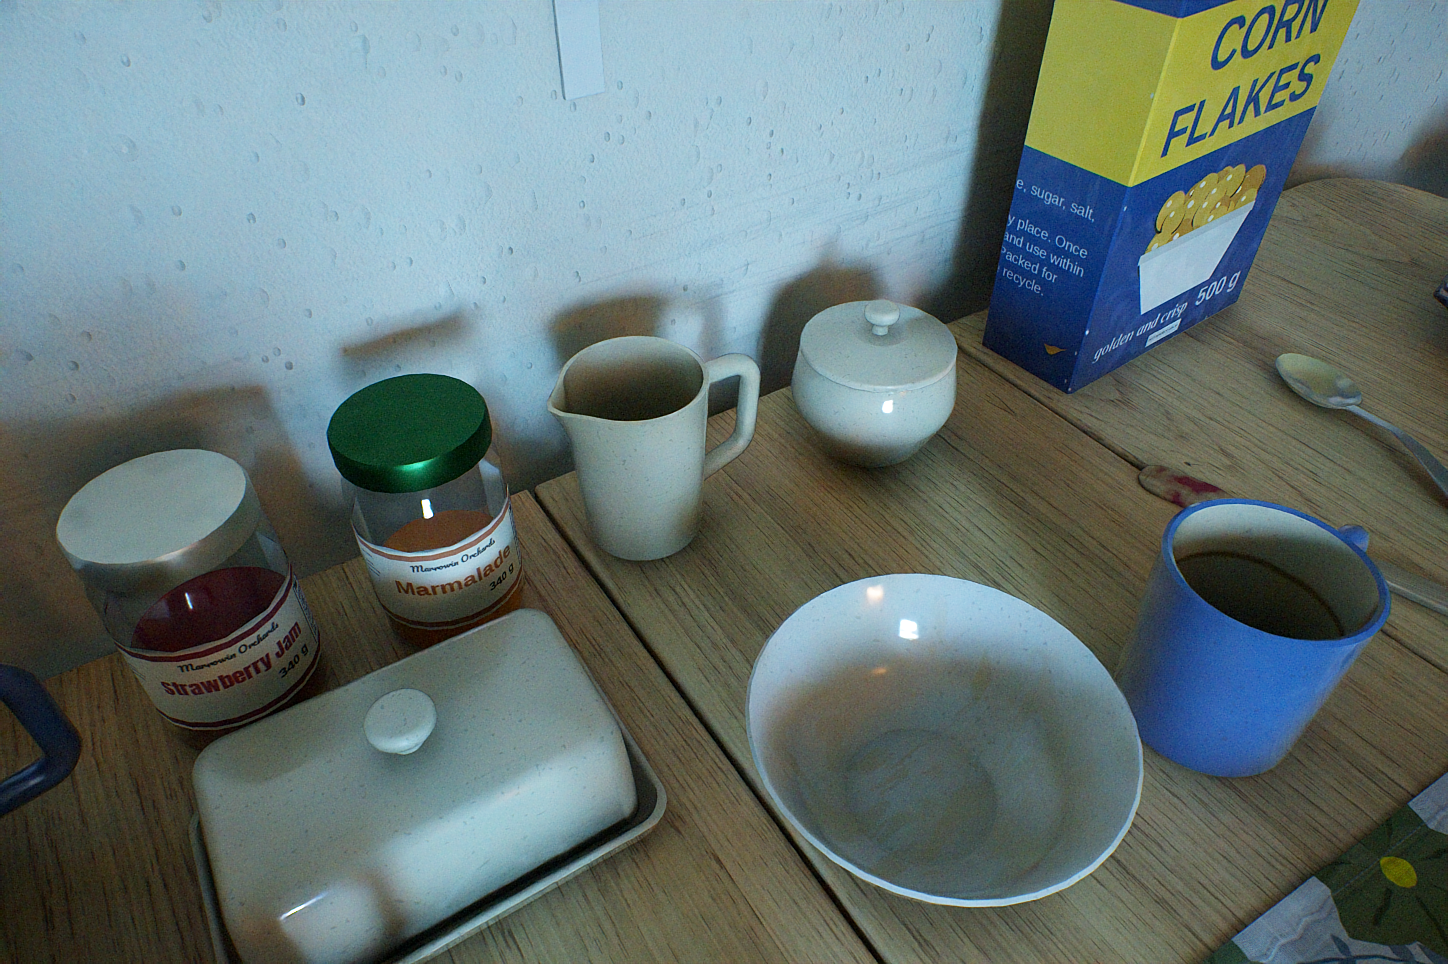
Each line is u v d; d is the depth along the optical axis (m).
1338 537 0.414
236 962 0.370
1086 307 0.607
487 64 0.461
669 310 0.604
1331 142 0.934
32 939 0.388
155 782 0.437
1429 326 0.709
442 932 0.379
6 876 0.406
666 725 0.456
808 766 0.417
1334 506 0.569
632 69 0.502
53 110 0.383
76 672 0.481
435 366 0.535
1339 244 0.799
